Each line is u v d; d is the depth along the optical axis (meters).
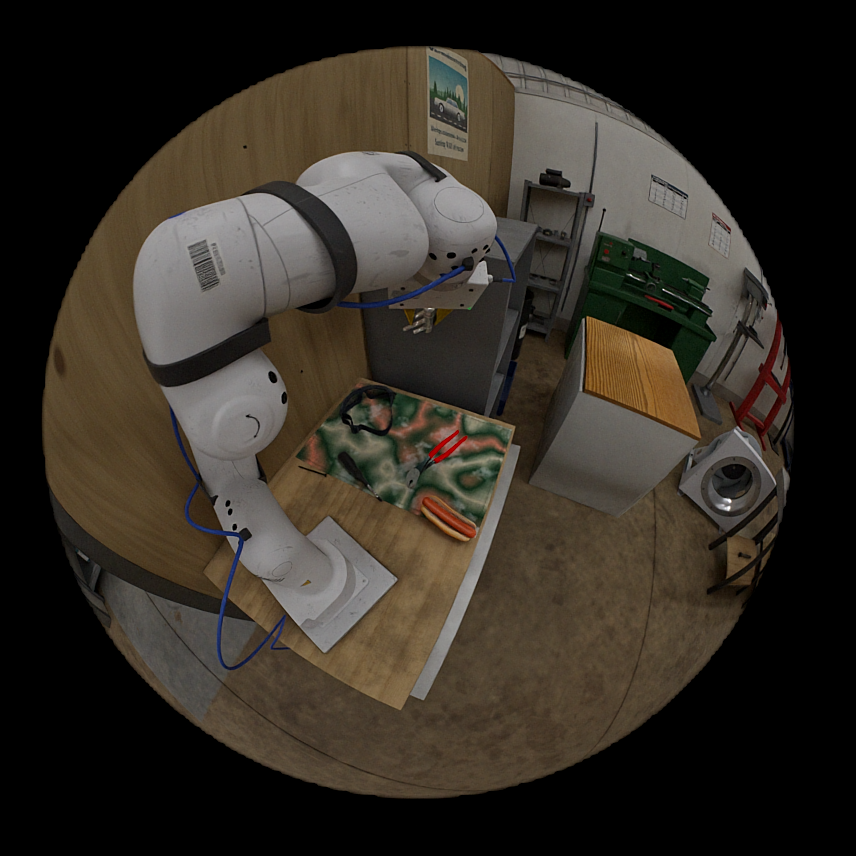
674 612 0.953
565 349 2.522
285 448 0.660
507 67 0.892
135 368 0.271
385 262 0.164
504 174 1.690
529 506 1.511
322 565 0.365
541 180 1.674
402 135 0.565
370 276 0.168
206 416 0.134
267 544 0.253
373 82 0.346
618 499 1.316
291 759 0.534
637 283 1.979
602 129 1.126
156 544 0.350
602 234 1.656
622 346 1.247
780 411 1.454
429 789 0.451
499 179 1.607
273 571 0.256
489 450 0.684
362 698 0.867
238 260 0.102
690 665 0.623
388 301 0.218
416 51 0.289
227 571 0.472
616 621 1.019
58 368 0.131
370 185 0.142
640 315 2.153
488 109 0.953
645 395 0.994
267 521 0.271
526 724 0.735
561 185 1.626
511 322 1.144
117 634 0.668
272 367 0.169
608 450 1.148
